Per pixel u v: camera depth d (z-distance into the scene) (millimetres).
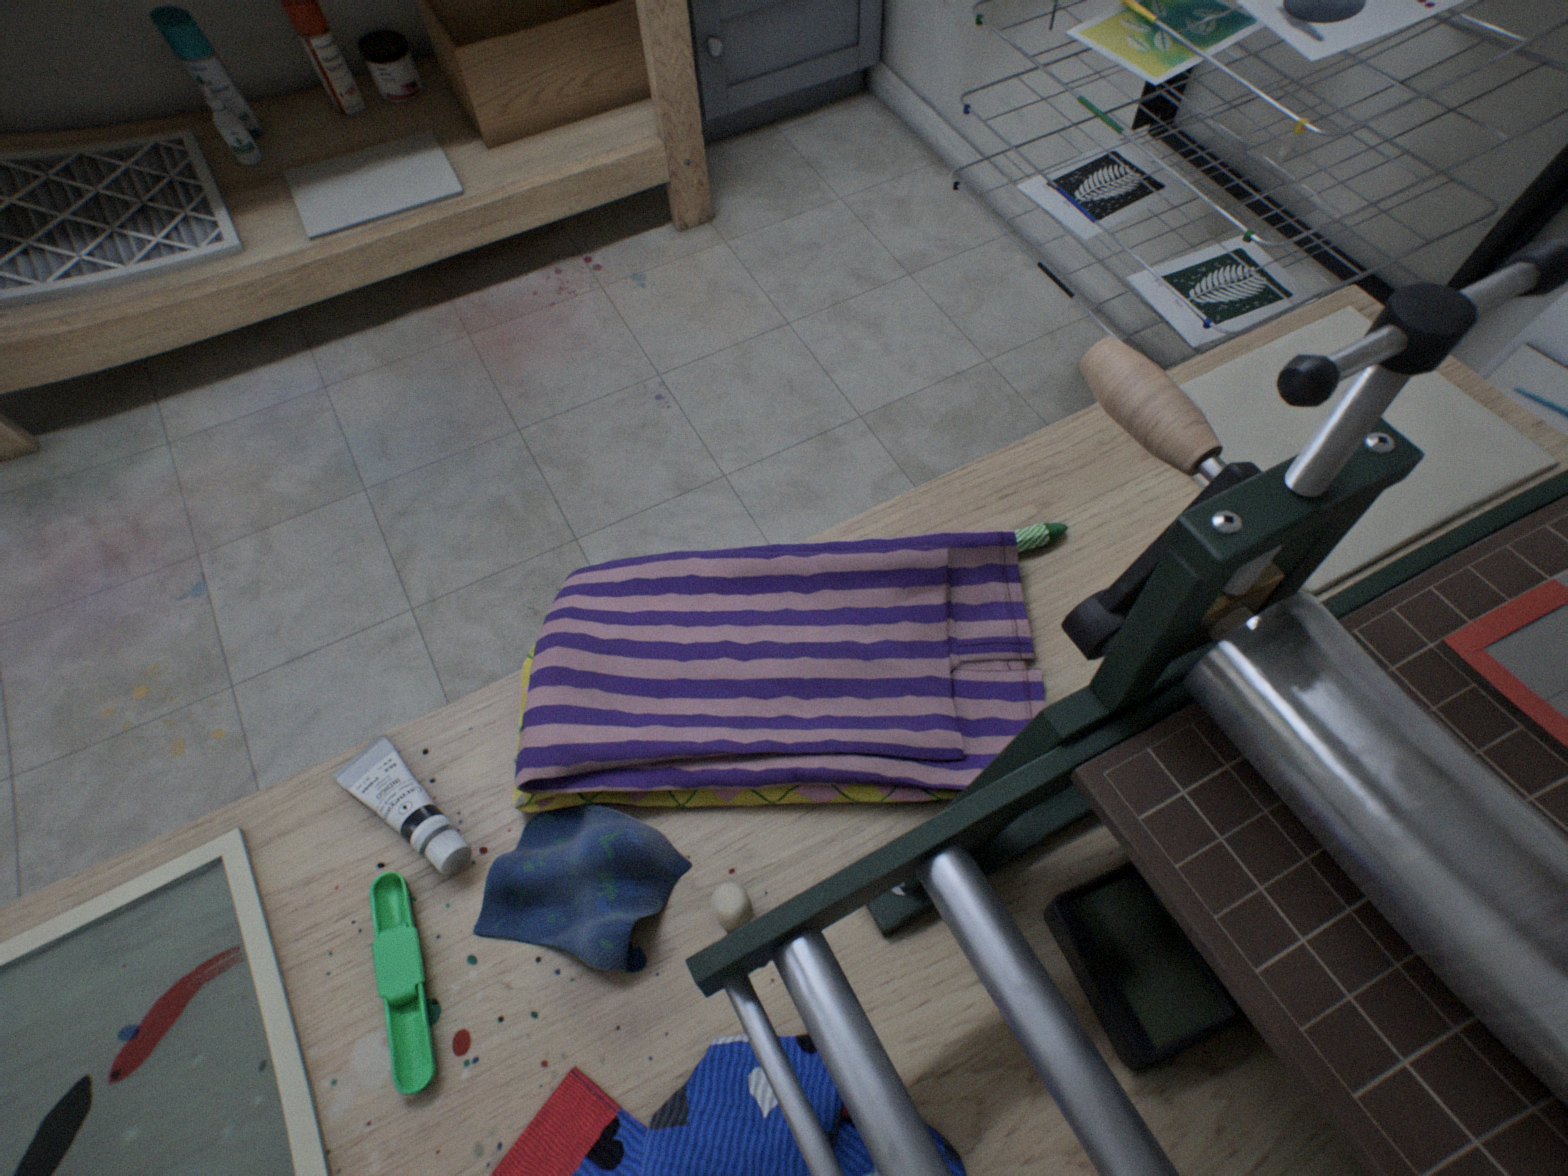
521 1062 510
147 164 1904
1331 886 390
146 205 1833
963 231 2117
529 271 2074
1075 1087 366
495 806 586
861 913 547
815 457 1783
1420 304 265
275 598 1638
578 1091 498
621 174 1952
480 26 2011
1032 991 383
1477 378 756
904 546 641
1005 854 550
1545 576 466
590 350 1944
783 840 570
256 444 1824
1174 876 393
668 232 2136
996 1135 488
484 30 2020
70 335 1685
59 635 1607
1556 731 417
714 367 1913
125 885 559
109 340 1716
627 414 1849
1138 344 1911
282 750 1488
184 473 1789
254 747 1491
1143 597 367
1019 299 1998
